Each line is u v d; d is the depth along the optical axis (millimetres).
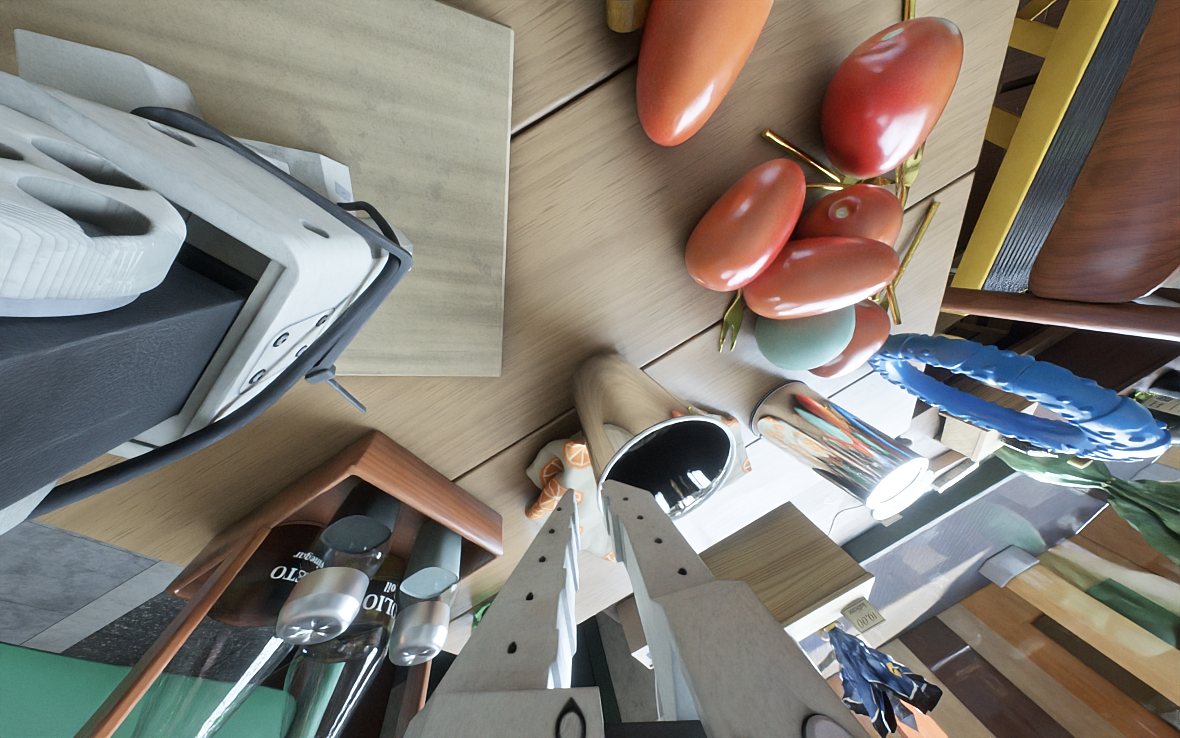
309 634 132
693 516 347
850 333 185
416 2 105
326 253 51
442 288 151
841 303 159
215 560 162
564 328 193
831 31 155
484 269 152
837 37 157
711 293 211
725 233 150
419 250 140
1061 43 360
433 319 156
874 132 148
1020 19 565
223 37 98
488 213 141
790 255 161
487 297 158
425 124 121
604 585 367
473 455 221
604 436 133
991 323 1241
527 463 239
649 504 87
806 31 152
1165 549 724
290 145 113
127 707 99
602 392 158
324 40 104
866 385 318
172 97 95
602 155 154
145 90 90
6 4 85
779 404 267
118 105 90
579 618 390
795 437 249
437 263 145
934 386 273
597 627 1281
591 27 130
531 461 239
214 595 130
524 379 202
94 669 204
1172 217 219
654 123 129
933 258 255
